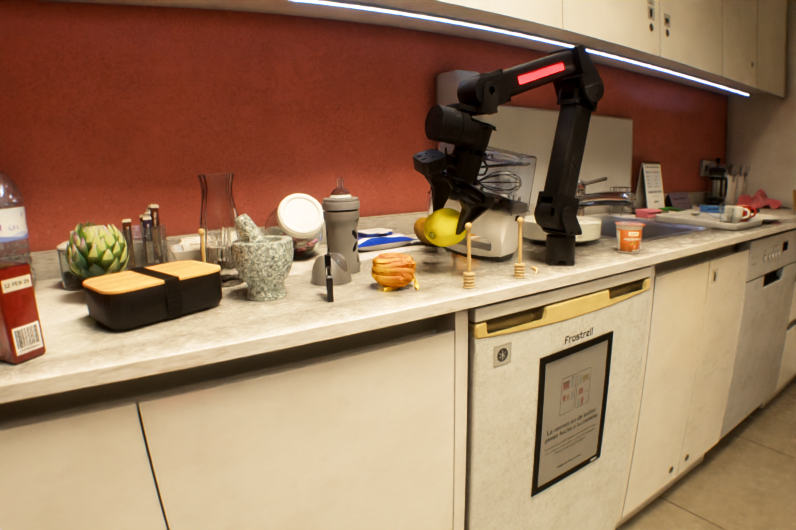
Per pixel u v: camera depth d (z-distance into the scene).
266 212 1.236
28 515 0.515
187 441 0.619
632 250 1.140
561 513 1.116
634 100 1.996
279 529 0.717
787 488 1.495
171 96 1.060
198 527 0.643
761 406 2.055
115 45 0.971
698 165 2.390
